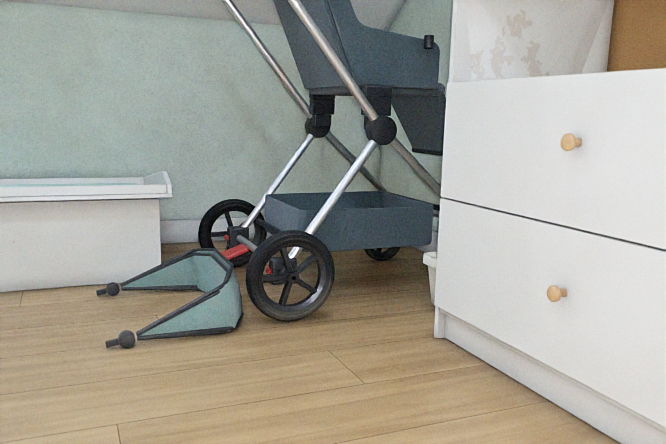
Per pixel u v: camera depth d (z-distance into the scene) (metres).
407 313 1.704
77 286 1.872
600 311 1.022
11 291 1.803
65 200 1.871
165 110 2.423
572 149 1.062
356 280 2.031
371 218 1.790
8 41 2.173
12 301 1.711
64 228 1.832
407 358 1.386
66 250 1.844
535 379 1.226
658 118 0.906
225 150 2.544
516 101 1.188
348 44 1.659
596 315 1.030
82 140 2.323
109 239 1.887
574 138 1.027
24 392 1.168
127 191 1.813
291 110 2.627
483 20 1.413
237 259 2.148
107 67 2.314
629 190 0.958
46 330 1.496
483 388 1.242
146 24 2.342
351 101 2.729
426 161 2.468
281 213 1.869
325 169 2.736
